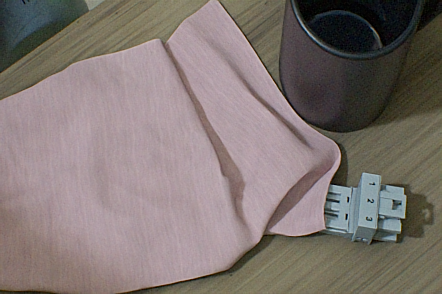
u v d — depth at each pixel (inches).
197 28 27.34
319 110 25.73
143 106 26.52
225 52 27.17
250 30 27.56
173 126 26.31
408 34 23.09
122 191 25.71
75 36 27.49
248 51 27.27
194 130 26.13
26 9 33.52
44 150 26.37
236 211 25.31
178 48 27.28
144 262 25.24
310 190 25.98
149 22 27.62
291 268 25.61
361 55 22.92
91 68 26.99
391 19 26.16
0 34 33.77
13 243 25.67
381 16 26.66
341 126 26.27
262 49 27.39
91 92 26.58
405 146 26.59
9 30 33.58
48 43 27.42
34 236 25.72
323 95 24.92
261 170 25.84
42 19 33.55
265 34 27.53
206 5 27.67
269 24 27.61
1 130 26.30
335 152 26.18
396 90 27.06
